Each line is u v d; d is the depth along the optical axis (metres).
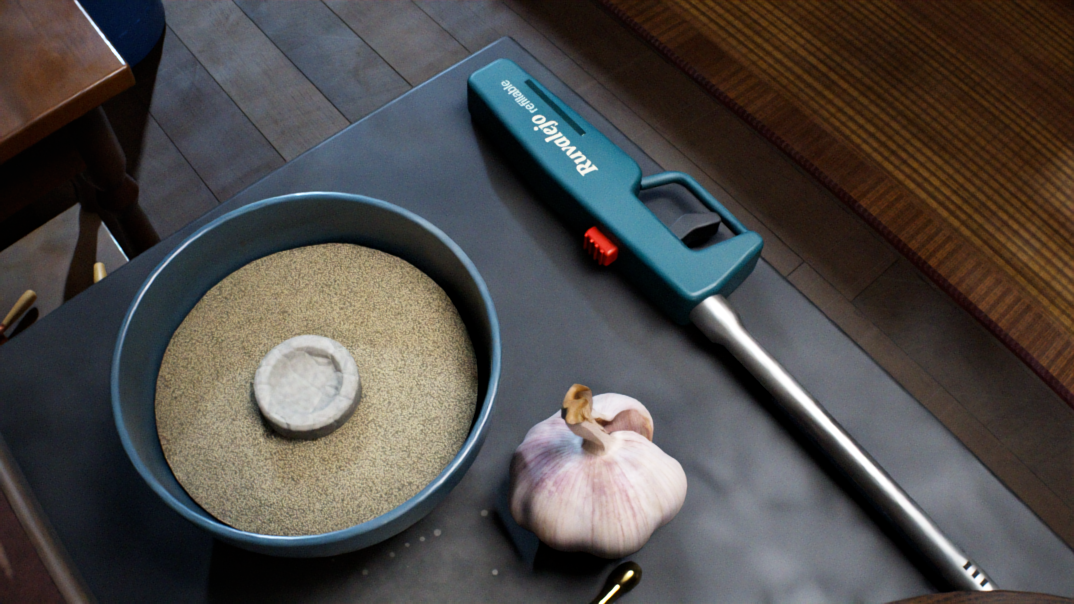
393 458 0.290
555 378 0.353
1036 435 1.329
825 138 1.587
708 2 1.744
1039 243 1.498
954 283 1.451
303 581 0.311
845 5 1.761
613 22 1.712
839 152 1.573
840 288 1.444
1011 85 1.680
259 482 0.286
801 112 1.615
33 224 1.449
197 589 0.308
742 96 1.626
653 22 1.709
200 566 0.312
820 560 0.322
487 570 0.316
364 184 0.395
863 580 0.318
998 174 1.568
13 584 0.283
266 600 0.307
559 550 0.298
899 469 0.340
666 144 1.572
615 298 0.372
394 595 0.311
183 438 0.293
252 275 0.324
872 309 1.427
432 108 0.417
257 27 1.679
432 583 0.313
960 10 1.777
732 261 0.356
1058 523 1.260
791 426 0.347
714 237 0.388
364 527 0.260
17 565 0.286
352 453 0.290
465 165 0.401
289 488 0.284
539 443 0.303
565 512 0.289
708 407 0.350
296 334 0.312
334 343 0.300
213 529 0.257
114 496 0.323
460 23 1.696
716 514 0.329
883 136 1.597
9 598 0.280
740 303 0.373
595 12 1.723
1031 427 1.335
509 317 0.366
